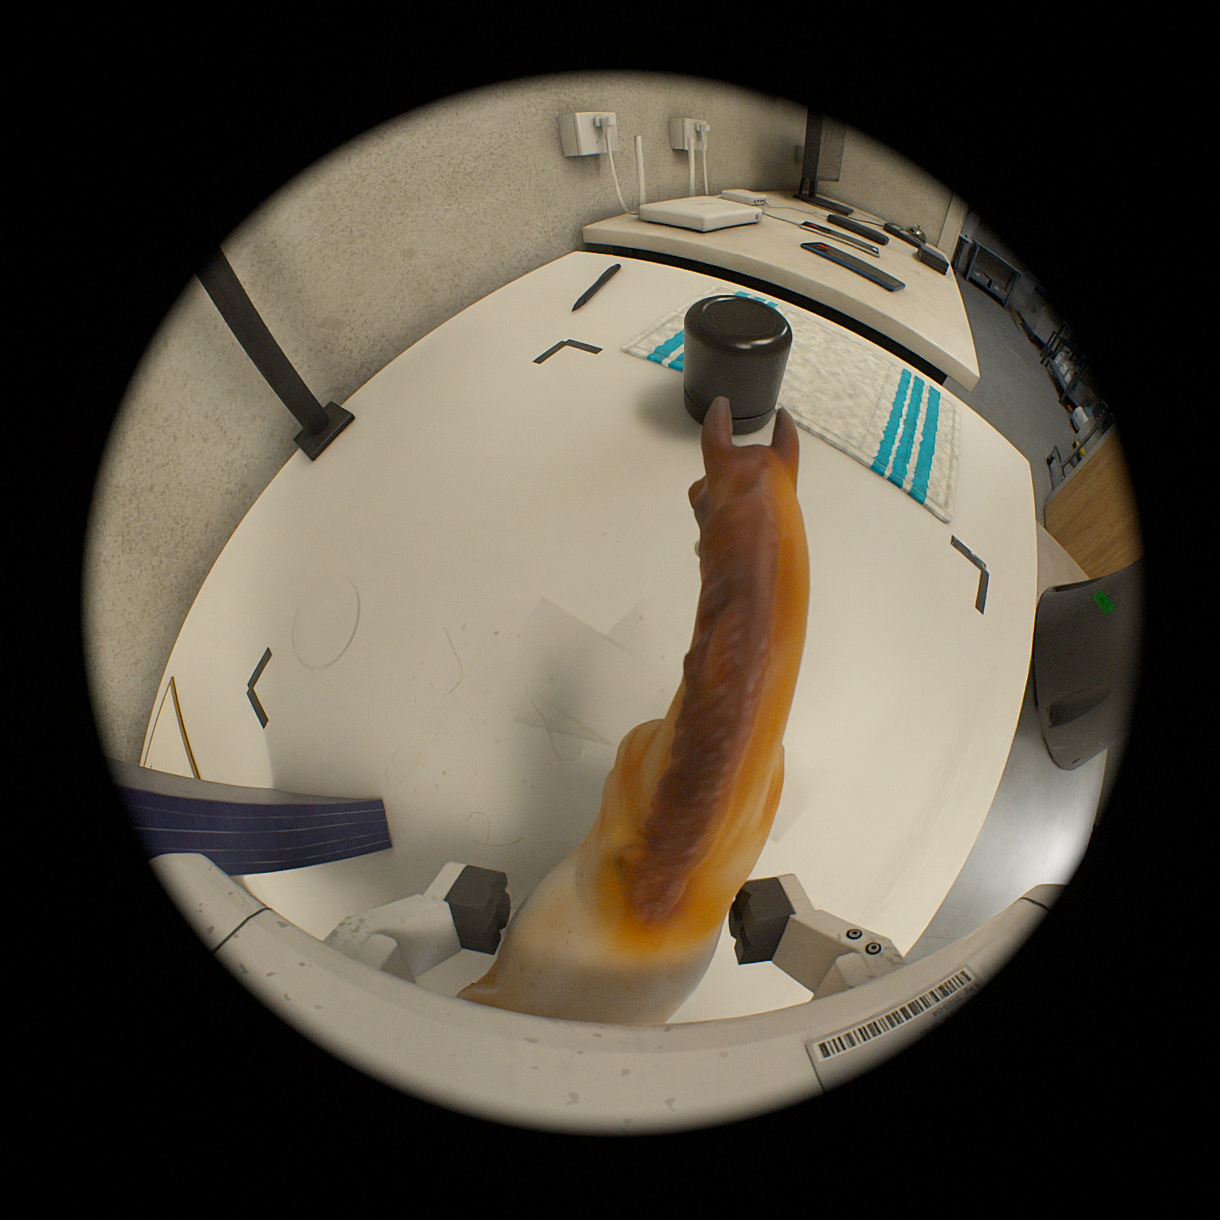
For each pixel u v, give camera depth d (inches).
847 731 7.02
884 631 7.70
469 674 8.06
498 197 11.47
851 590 8.12
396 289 11.93
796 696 7.40
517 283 14.97
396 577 9.09
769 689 1.99
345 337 11.63
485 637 8.34
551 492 9.61
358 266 9.51
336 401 13.37
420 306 13.63
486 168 9.41
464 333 13.30
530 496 9.62
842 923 2.04
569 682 7.87
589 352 11.82
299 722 7.83
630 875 2.24
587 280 14.39
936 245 23.04
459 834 6.82
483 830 6.84
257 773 7.29
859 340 11.95
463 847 6.71
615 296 13.47
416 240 10.62
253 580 9.66
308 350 10.49
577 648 8.12
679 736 2.18
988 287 87.17
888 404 10.17
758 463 2.29
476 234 12.62
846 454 9.57
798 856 6.20
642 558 8.76
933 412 10.09
